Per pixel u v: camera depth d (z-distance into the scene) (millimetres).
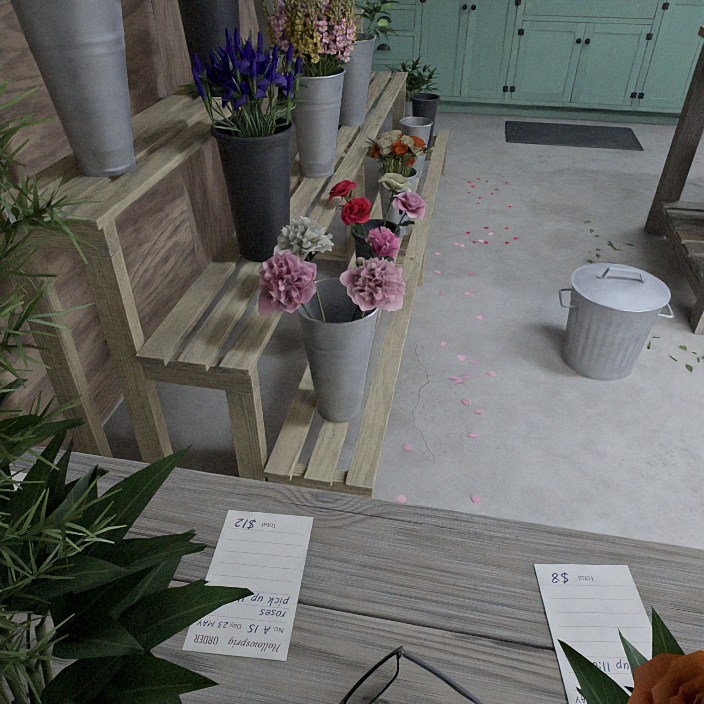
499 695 457
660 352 2177
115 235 1135
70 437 1688
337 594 523
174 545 234
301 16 1711
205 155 2341
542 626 501
